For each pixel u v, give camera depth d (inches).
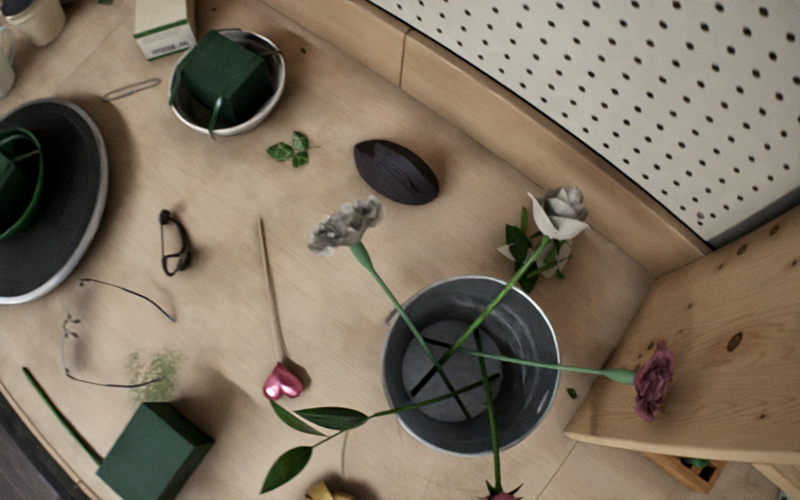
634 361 21.22
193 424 22.92
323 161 26.81
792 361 10.15
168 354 24.00
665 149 17.38
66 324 24.14
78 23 29.22
